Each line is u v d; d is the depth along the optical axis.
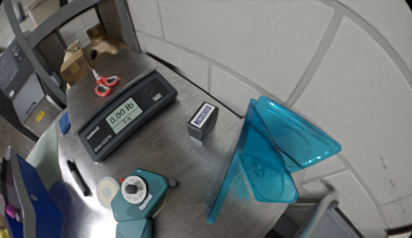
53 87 0.305
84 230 0.162
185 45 0.315
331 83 0.124
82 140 0.238
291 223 0.454
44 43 0.657
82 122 0.239
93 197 0.215
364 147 0.108
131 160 0.273
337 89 0.120
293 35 0.128
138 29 0.442
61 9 0.150
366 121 0.094
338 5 0.052
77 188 0.219
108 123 0.271
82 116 0.248
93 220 0.184
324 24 0.084
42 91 0.646
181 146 0.293
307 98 0.172
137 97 0.308
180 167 0.268
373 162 0.093
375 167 0.089
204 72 0.342
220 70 0.292
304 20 0.101
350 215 0.164
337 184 0.189
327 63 0.114
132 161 0.271
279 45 0.155
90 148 0.241
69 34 0.935
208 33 0.236
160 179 0.215
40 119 0.724
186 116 0.334
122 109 0.289
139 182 0.205
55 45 0.840
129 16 0.414
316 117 0.175
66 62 0.397
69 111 0.259
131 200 0.187
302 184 0.306
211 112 0.245
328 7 0.064
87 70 0.461
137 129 0.315
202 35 0.251
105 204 0.182
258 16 0.144
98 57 0.602
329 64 0.112
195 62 0.340
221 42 0.231
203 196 0.237
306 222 0.205
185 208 0.223
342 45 0.081
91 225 0.175
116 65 0.352
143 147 0.290
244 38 0.190
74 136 0.300
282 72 0.182
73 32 0.970
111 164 0.264
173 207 0.224
